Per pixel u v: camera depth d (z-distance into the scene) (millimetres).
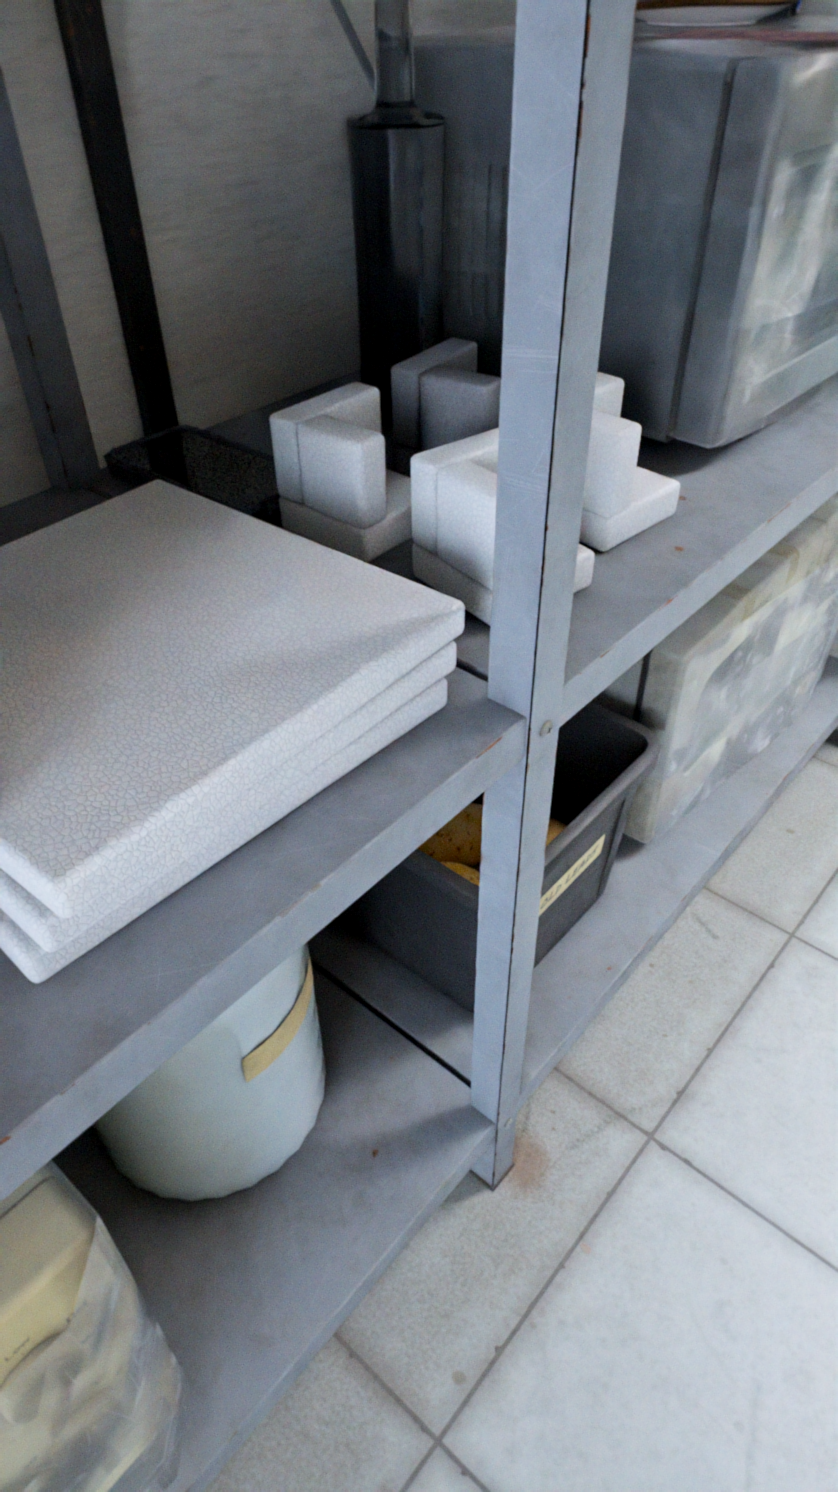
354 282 913
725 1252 819
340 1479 701
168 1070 617
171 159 722
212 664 440
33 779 380
